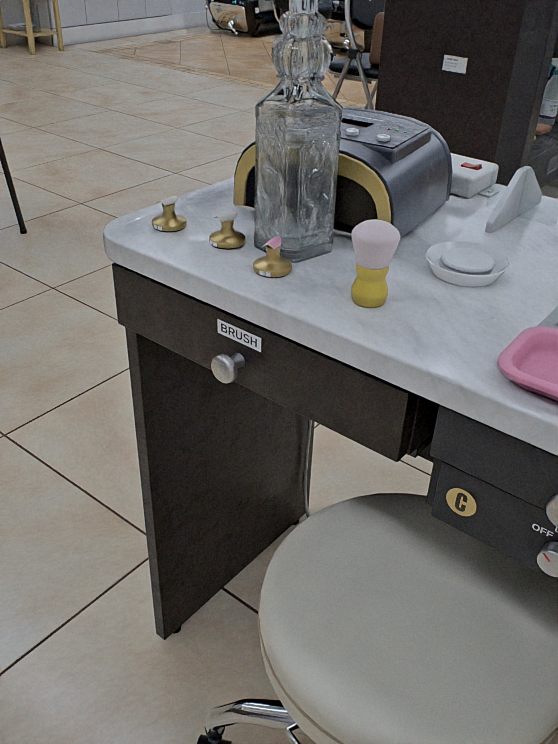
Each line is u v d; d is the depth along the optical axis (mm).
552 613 755
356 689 675
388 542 821
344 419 683
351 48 3067
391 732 647
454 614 740
